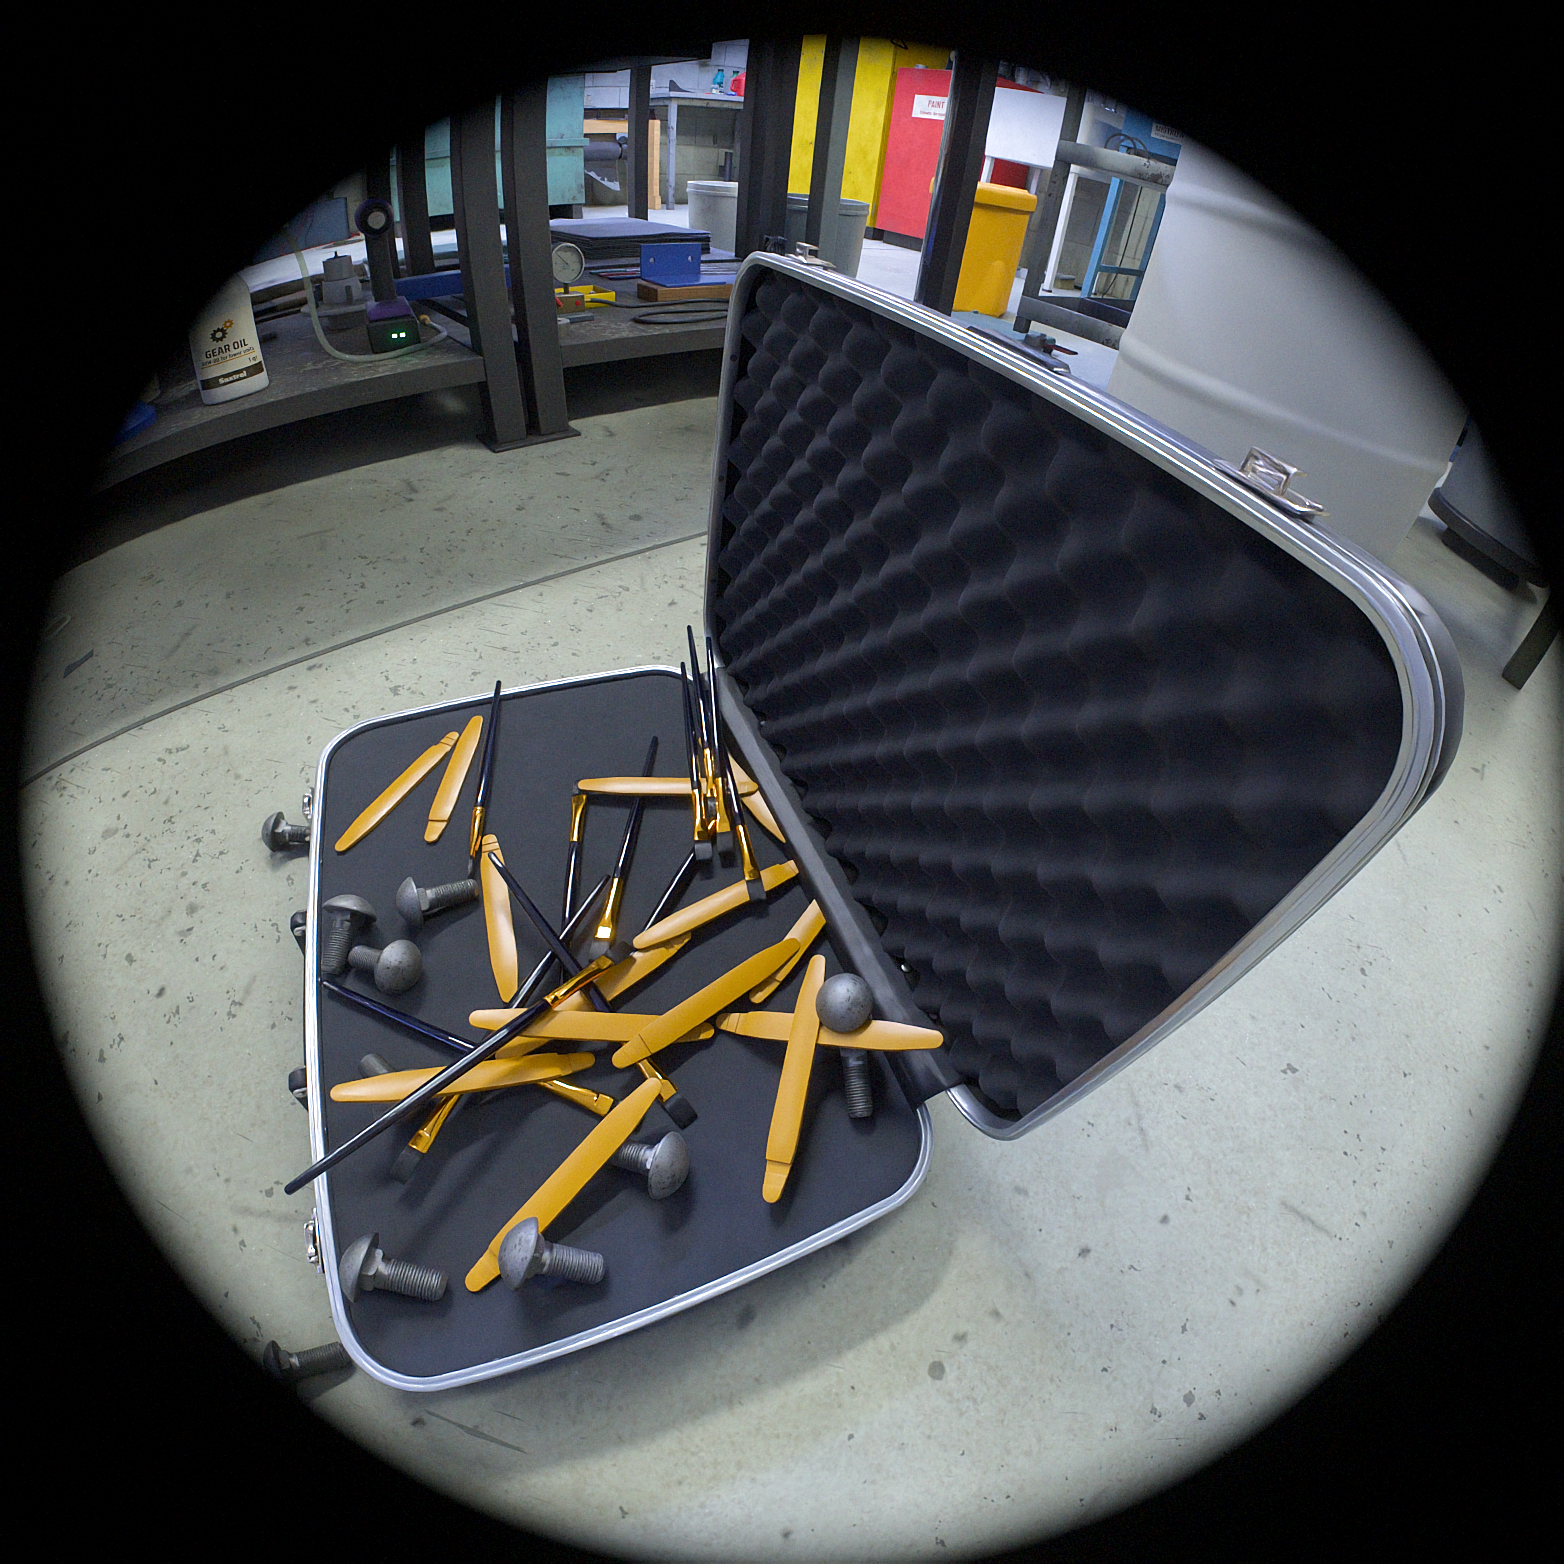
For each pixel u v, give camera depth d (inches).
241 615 26.76
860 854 16.25
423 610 27.88
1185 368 28.93
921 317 9.67
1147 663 8.54
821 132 55.73
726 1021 14.73
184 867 18.36
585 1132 13.06
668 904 16.51
